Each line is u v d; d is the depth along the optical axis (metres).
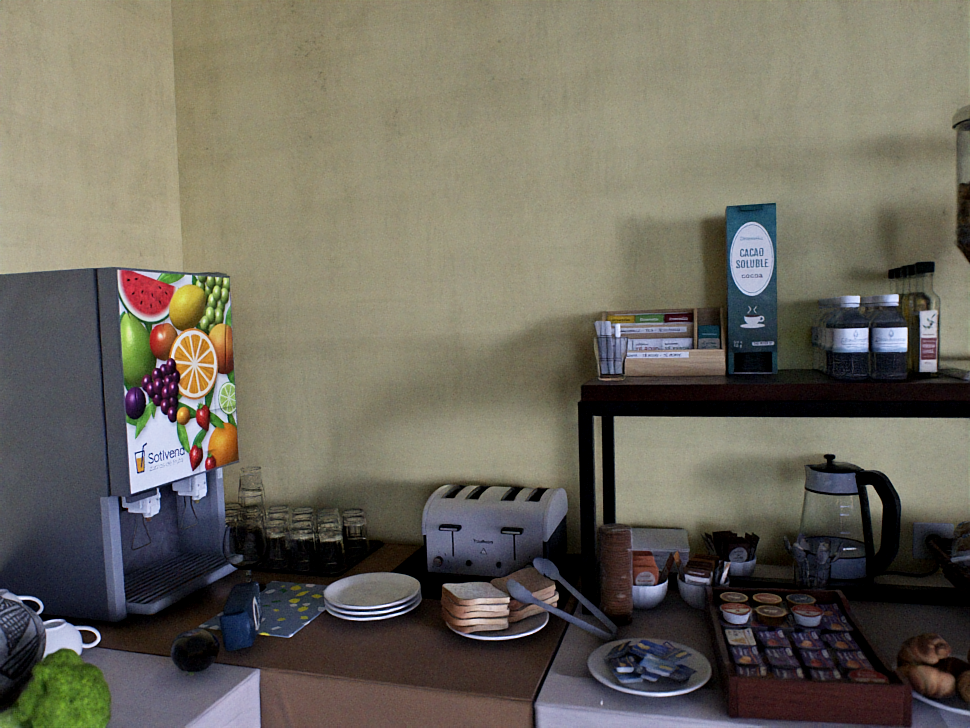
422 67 1.912
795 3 1.655
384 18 1.931
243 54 2.055
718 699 1.121
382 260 1.980
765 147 1.695
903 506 1.666
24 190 1.642
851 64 1.632
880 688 1.024
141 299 1.460
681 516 1.807
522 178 1.859
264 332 2.096
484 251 1.900
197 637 1.236
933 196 1.605
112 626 1.465
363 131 1.970
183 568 1.696
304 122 2.016
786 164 1.685
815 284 1.686
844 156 1.650
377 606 1.428
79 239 1.792
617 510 1.850
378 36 1.939
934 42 1.583
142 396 1.460
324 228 2.021
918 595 1.447
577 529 1.882
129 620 1.495
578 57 1.799
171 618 1.501
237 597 1.383
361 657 1.305
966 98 1.574
